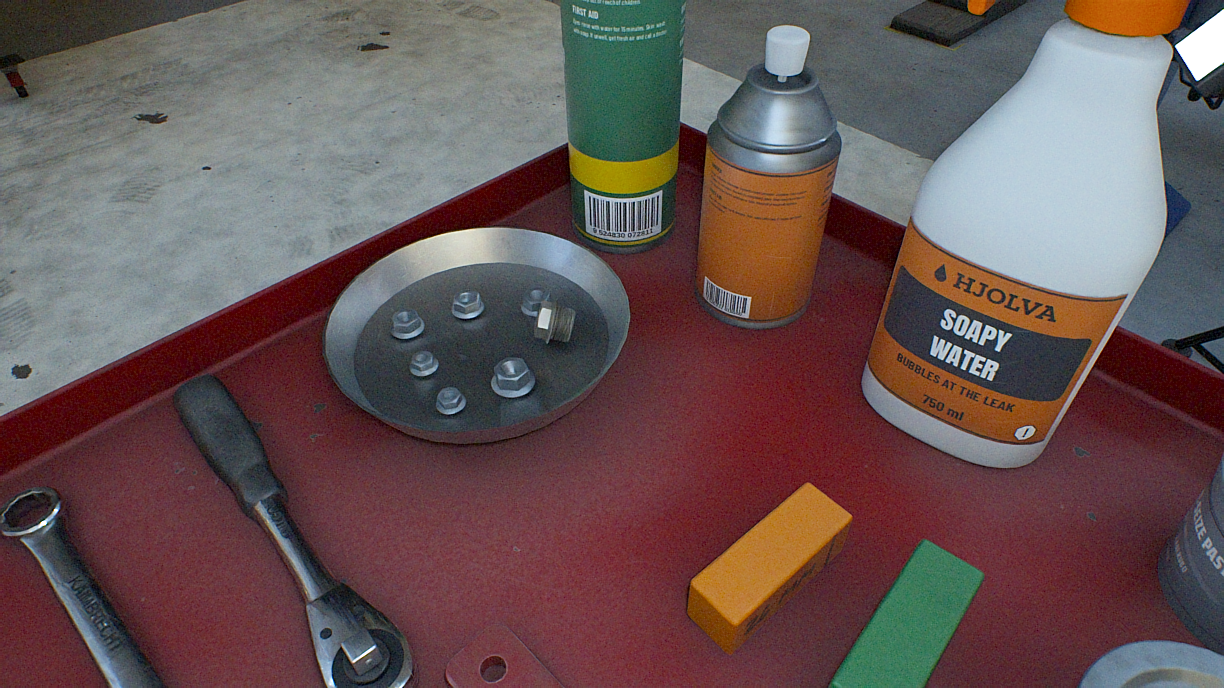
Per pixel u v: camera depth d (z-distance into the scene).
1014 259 0.290
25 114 2.429
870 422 0.381
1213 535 0.284
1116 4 0.240
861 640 0.259
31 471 0.365
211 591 0.320
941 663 0.296
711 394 0.395
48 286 1.823
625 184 0.445
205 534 0.340
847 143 2.247
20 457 0.364
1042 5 2.959
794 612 0.311
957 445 0.358
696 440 0.374
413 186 2.111
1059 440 0.372
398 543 0.336
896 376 0.360
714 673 0.294
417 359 0.391
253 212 2.031
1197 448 0.367
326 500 0.352
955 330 0.323
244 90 2.530
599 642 0.303
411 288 0.432
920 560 0.280
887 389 0.368
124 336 1.697
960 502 0.347
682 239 0.489
